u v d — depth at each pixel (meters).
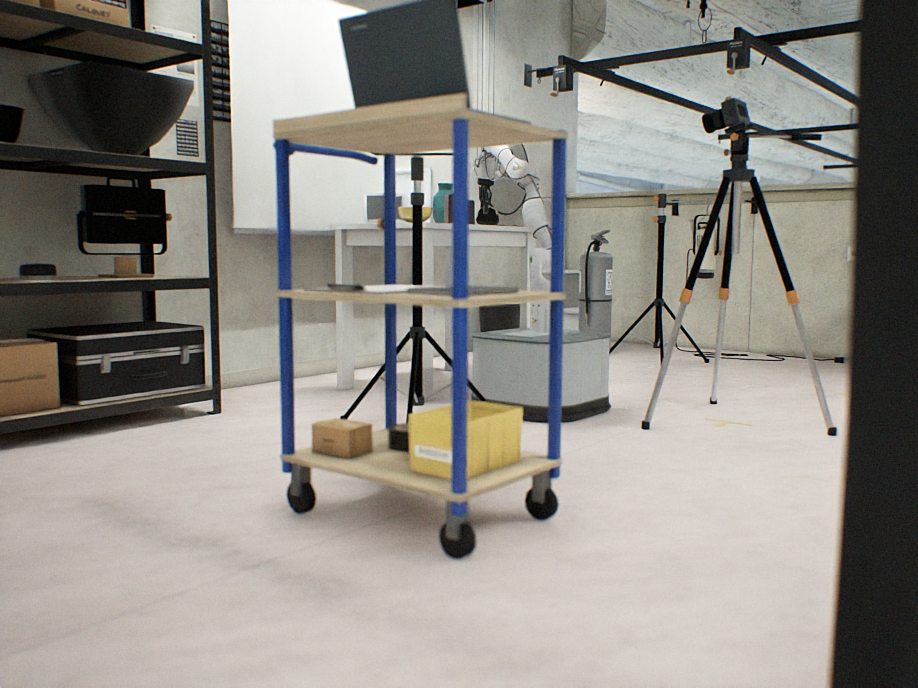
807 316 5.041
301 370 4.145
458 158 1.607
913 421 0.959
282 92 3.778
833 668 1.012
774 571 1.669
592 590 1.572
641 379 4.145
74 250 3.210
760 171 14.643
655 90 5.620
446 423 1.954
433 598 1.533
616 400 3.562
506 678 1.248
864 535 0.987
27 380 2.714
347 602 1.513
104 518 1.977
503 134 1.816
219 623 1.426
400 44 1.730
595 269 5.022
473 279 5.205
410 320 4.768
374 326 4.540
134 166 2.887
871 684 1.009
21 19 2.713
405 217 3.520
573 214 5.961
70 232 3.193
